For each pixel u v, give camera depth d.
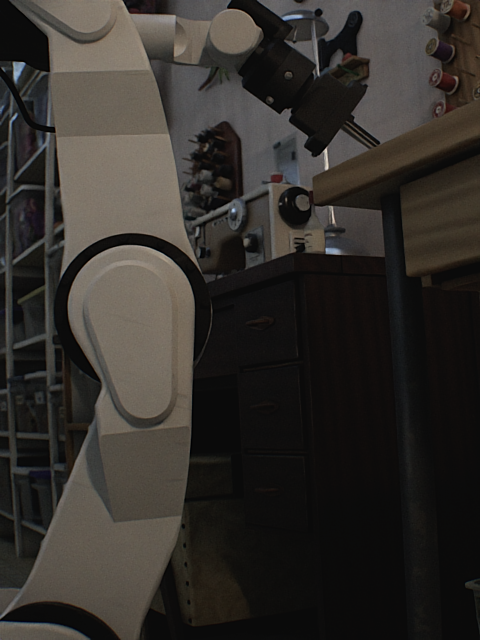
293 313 1.335
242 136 2.379
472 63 1.591
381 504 1.310
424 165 0.714
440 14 1.633
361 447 1.315
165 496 0.748
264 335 1.405
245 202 1.777
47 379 2.657
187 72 2.733
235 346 1.529
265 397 1.389
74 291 0.752
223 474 1.563
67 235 0.801
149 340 0.742
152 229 0.813
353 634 1.229
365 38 1.919
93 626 0.705
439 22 1.632
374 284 1.397
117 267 0.753
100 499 0.747
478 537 1.393
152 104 0.829
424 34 1.744
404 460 0.750
